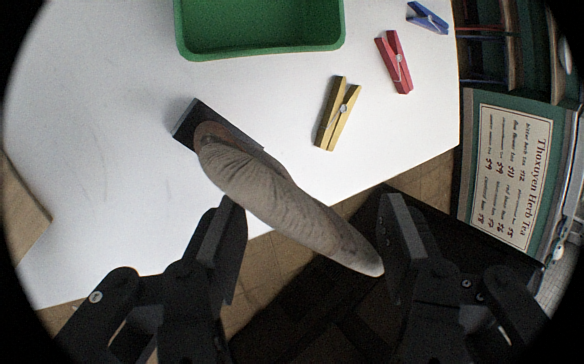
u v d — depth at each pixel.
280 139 0.277
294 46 0.205
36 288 0.193
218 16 0.218
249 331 1.385
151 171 0.230
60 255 0.203
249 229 0.288
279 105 0.267
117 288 0.065
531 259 0.780
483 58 1.614
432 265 0.071
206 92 0.234
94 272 0.224
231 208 0.101
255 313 1.447
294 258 1.453
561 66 1.013
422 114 0.357
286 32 0.248
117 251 0.231
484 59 1.609
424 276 0.068
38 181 0.181
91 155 0.202
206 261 0.080
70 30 0.165
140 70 0.204
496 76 1.572
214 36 0.222
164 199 0.241
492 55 1.539
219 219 0.095
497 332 0.064
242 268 1.330
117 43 0.188
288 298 1.497
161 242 0.250
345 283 1.276
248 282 1.368
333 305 1.229
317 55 0.269
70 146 0.191
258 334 1.340
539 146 1.191
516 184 1.395
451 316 0.055
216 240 0.086
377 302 1.115
